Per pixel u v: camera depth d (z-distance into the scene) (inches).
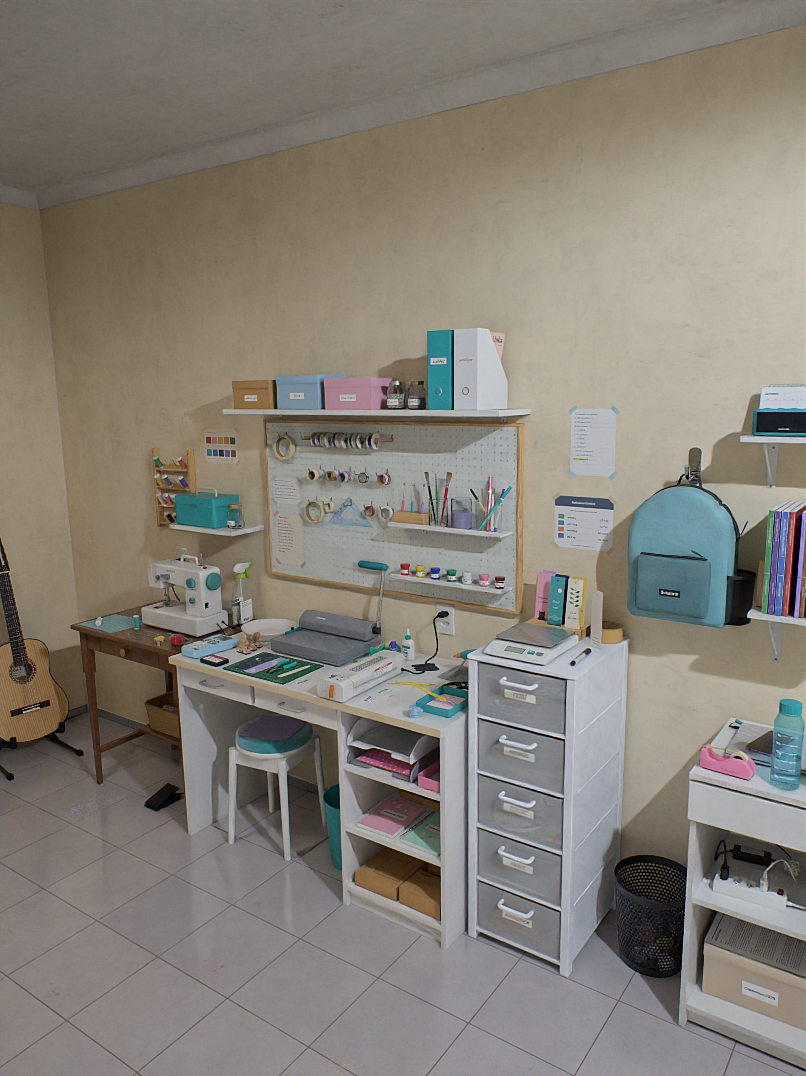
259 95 106.35
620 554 101.00
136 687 165.13
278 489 131.66
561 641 94.75
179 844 124.81
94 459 160.57
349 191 115.33
